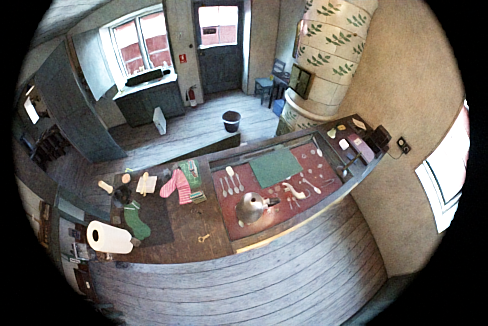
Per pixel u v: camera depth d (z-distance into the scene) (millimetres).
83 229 591
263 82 2499
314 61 897
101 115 1905
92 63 993
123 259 290
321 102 1073
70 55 765
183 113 2427
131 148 1849
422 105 376
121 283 419
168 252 388
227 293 661
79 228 564
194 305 503
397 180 684
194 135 2095
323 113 1146
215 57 2462
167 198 576
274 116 2465
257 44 2173
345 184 620
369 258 633
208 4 1633
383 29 493
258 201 408
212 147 999
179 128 2204
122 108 1787
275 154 779
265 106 2687
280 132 1687
